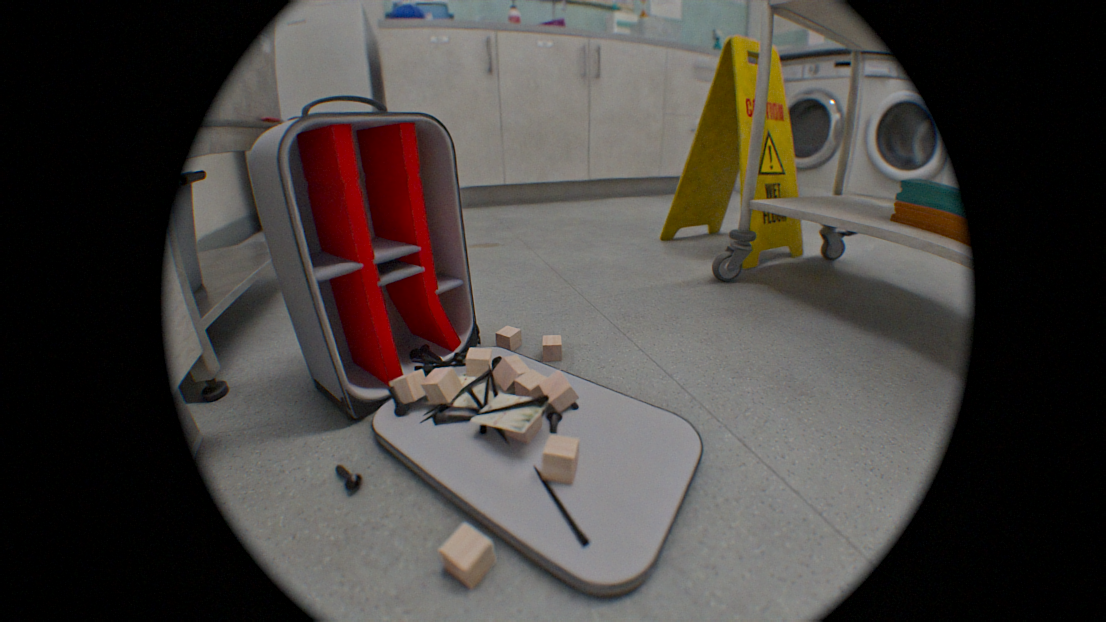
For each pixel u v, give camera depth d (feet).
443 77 5.241
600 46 5.773
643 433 1.258
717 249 3.694
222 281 1.900
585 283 2.830
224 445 1.218
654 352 1.883
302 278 1.162
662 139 7.014
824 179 6.187
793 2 1.875
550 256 3.527
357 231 1.264
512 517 0.969
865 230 1.847
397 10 4.798
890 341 1.908
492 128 5.805
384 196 1.513
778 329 2.088
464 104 5.507
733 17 8.597
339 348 1.646
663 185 7.666
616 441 1.226
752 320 2.203
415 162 1.399
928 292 2.586
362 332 1.470
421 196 1.464
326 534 0.946
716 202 4.054
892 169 4.896
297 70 4.352
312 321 1.247
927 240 1.554
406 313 1.821
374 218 1.624
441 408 1.368
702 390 1.585
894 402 1.423
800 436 1.297
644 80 6.416
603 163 6.754
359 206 1.248
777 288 2.688
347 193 1.202
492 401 1.319
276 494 1.052
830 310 2.313
